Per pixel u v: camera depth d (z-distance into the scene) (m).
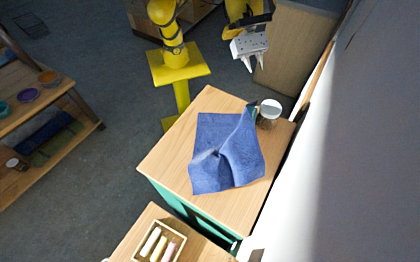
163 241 0.676
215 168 0.624
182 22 2.730
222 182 0.629
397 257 0.107
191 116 0.818
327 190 0.232
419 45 0.197
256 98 2.155
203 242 0.699
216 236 1.143
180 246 0.687
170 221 0.734
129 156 1.769
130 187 1.621
